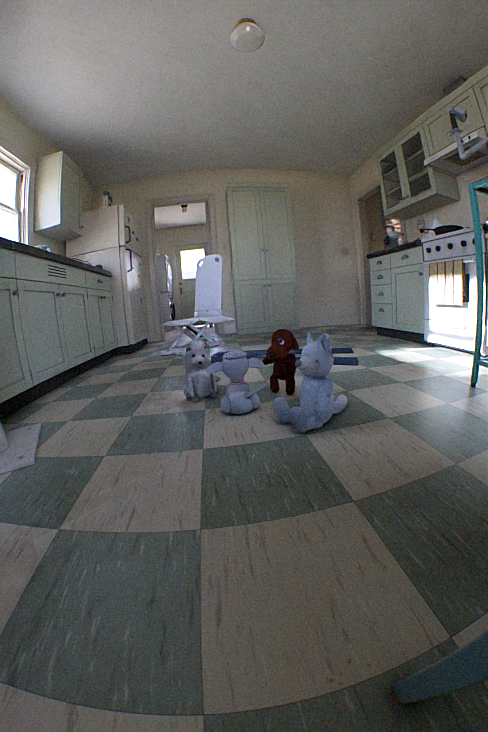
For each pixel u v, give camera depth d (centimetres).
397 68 111.5
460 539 29.6
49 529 38.0
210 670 17.8
